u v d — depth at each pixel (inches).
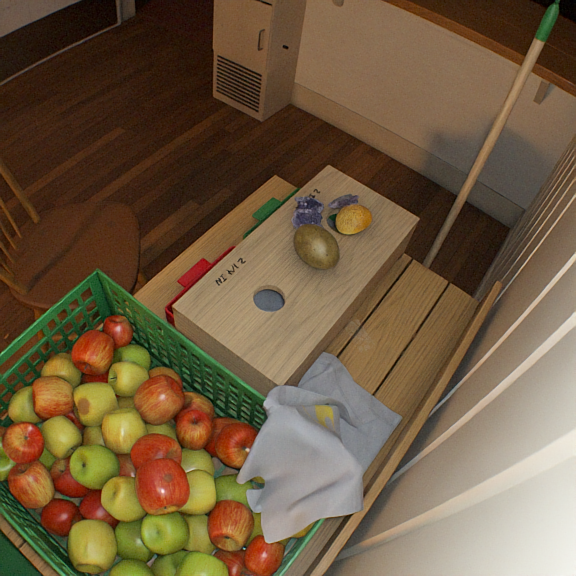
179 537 26.08
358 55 86.66
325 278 36.89
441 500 18.24
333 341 40.20
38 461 27.86
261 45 85.06
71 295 31.34
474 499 15.82
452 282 81.82
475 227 89.88
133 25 118.74
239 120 98.97
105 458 28.11
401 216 41.43
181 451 29.61
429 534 16.46
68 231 56.86
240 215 46.47
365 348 40.17
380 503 32.31
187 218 82.77
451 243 86.76
